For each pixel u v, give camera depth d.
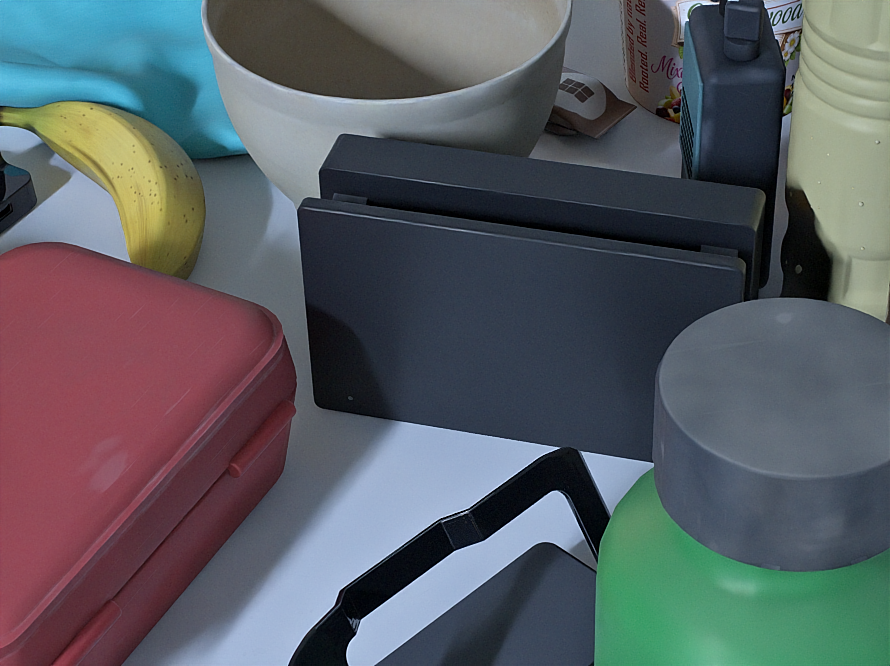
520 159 0.856
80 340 0.825
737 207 0.827
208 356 0.815
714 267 0.800
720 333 0.524
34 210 1.018
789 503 0.491
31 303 0.843
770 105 0.890
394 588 0.727
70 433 0.784
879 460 0.488
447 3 1.027
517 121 0.924
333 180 0.859
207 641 0.805
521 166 0.852
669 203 0.830
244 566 0.834
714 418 0.501
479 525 0.738
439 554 0.739
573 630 0.777
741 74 0.882
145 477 0.769
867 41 0.802
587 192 0.837
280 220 1.006
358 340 0.872
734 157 0.905
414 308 0.853
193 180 0.983
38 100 1.039
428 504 0.857
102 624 0.751
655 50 1.035
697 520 0.509
